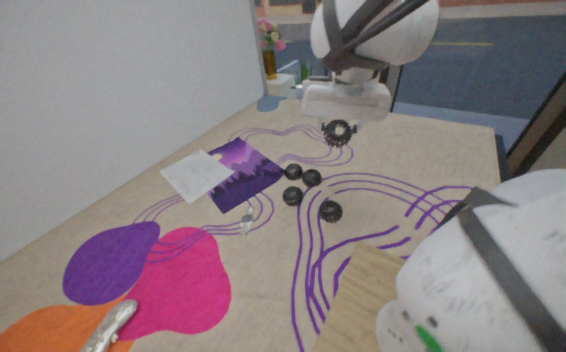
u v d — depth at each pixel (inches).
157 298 21.35
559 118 49.99
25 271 25.04
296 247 24.11
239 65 49.31
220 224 27.53
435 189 28.56
